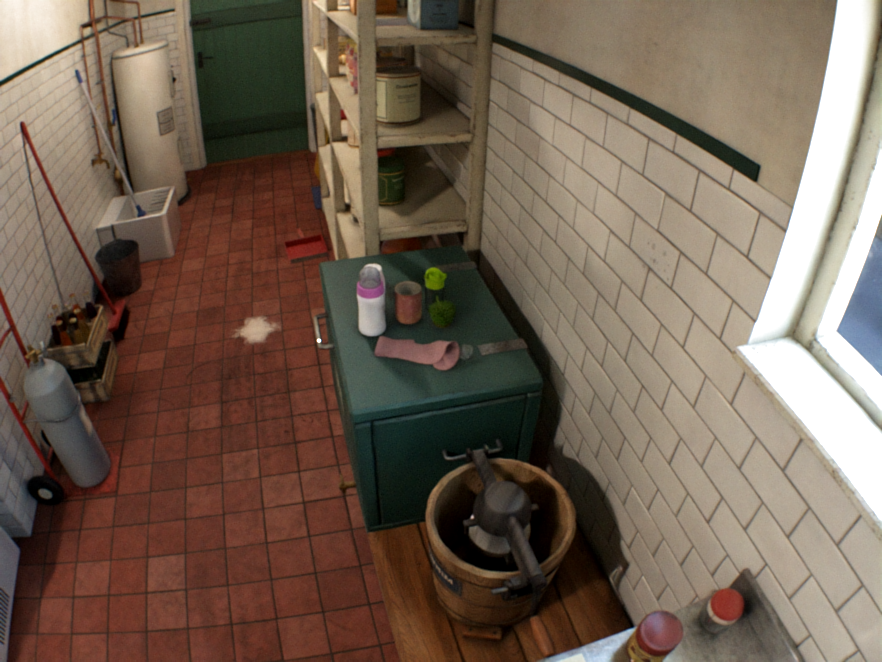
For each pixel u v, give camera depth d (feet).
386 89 5.579
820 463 2.187
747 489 2.725
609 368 4.105
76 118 9.170
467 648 3.960
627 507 4.068
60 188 8.464
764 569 2.588
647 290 3.473
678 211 3.017
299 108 15.693
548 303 4.993
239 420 7.832
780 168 2.198
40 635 4.811
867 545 1.882
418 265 5.810
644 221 3.378
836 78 1.799
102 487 6.635
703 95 2.584
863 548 1.904
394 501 4.946
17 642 4.650
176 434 7.545
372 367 4.569
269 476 7.087
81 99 9.384
